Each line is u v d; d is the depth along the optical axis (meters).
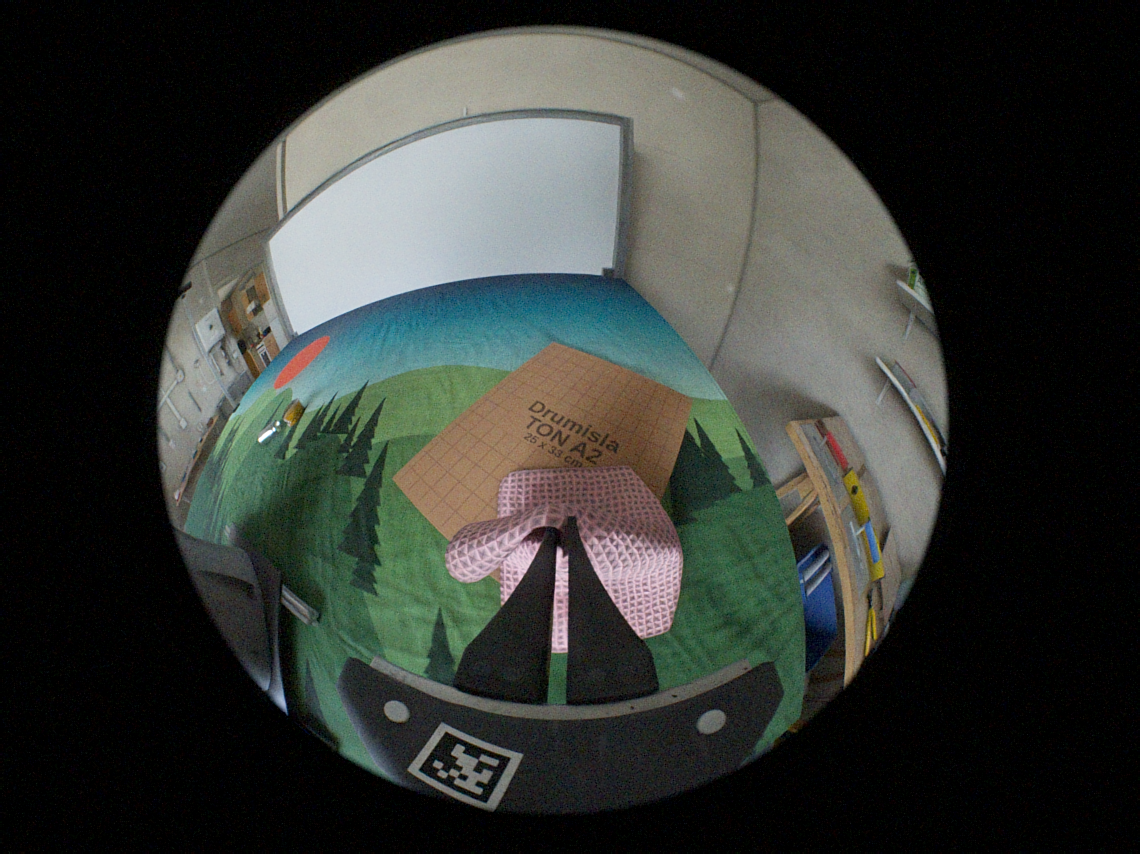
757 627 0.104
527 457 0.254
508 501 0.217
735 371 1.281
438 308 0.581
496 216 0.617
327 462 0.238
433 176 0.428
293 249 0.375
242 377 0.785
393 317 0.579
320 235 0.416
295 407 0.279
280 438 0.255
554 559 0.081
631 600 0.153
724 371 1.404
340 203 0.349
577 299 0.593
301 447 0.248
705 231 0.822
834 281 0.312
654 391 0.330
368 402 0.322
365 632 0.106
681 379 0.367
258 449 0.224
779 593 0.122
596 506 0.215
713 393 0.347
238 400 0.833
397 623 0.126
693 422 0.301
